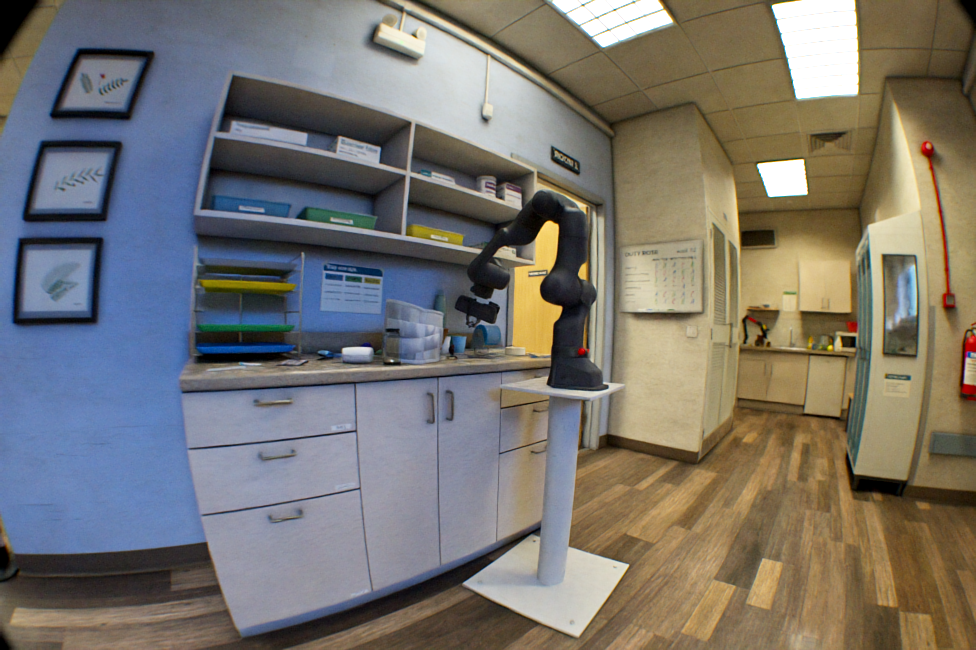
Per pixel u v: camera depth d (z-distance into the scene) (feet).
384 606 3.749
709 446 9.674
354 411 3.465
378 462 3.662
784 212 14.886
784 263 15.168
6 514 1.508
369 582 3.568
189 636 2.339
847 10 3.056
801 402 13.314
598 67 7.499
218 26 3.138
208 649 2.286
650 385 9.797
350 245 4.971
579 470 8.728
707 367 8.751
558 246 4.211
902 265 4.917
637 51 6.632
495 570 4.662
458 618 3.672
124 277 3.032
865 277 6.324
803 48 4.751
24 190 1.731
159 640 2.069
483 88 6.739
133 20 2.143
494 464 4.831
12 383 1.857
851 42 3.819
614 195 10.411
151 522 3.222
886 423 5.269
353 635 3.156
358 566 3.482
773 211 15.319
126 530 2.933
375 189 5.151
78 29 1.517
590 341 10.421
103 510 2.728
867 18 2.944
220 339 3.967
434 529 4.190
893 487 5.283
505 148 7.283
